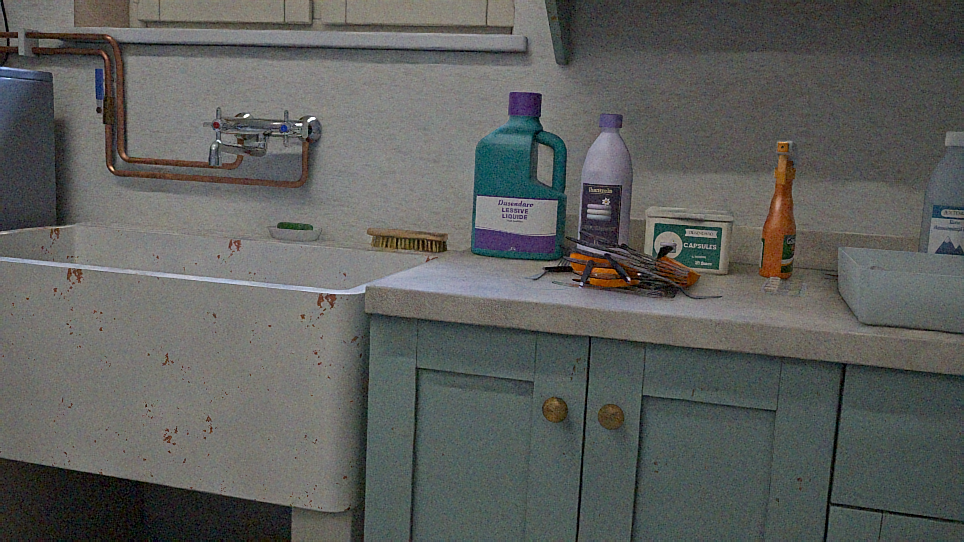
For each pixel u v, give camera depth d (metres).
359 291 1.291
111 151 1.988
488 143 1.556
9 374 1.441
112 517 1.993
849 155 1.602
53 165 1.963
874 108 1.582
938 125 1.558
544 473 1.216
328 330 1.276
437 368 1.238
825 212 1.625
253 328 1.309
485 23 1.913
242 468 1.349
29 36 1.979
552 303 1.164
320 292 1.271
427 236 1.757
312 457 1.314
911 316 1.095
